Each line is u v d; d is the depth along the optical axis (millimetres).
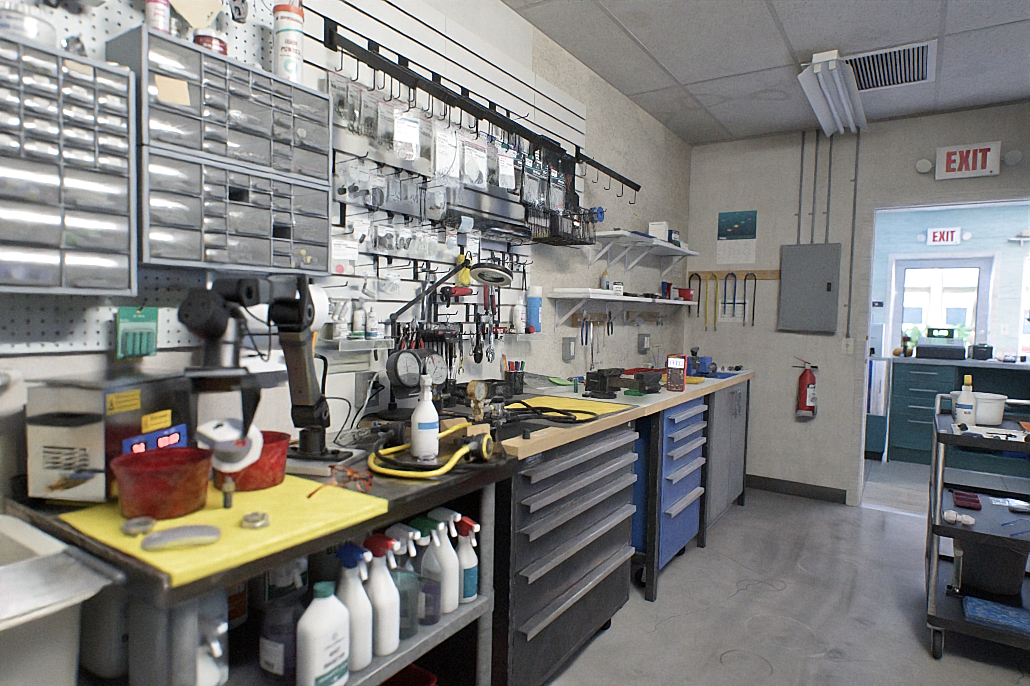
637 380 2464
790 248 4265
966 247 7090
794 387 4373
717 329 4662
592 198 3364
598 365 3531
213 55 1370
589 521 2129
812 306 4199
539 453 1815
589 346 3422
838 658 2307
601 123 3412
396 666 1327
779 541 3491
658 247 3754
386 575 1350
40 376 1279
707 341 4707
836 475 4240
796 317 4257
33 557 976
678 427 2893
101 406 1131
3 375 1172
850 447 4187
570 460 1915
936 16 2618
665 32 2825
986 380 5488
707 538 3512
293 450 1529
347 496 1253
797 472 4379
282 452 1313
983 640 2461
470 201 2431
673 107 3850
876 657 2320
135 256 1254
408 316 2167
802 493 4362
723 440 3619
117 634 1223
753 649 2356
